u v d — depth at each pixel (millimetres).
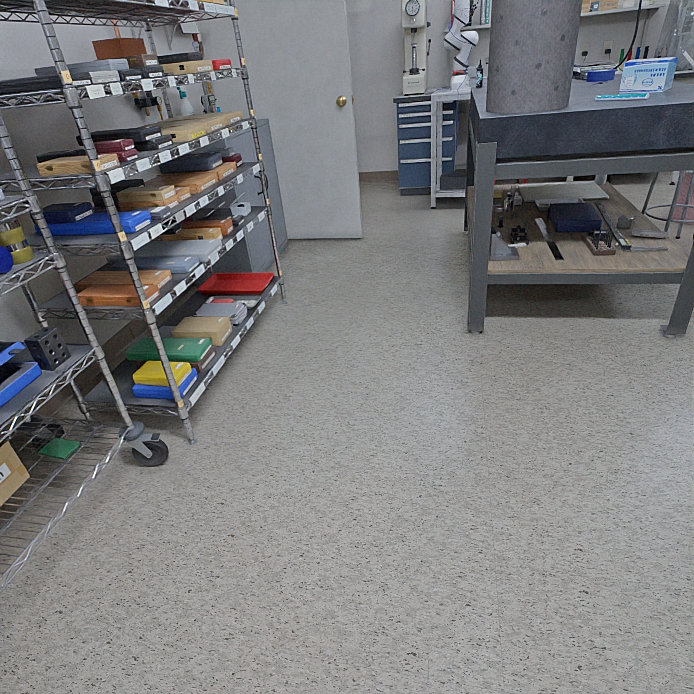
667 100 1739
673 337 2127
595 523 1369
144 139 1585
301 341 2412
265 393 2060
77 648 1204
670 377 1895
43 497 1660
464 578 1265
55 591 1346
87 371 2267
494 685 1049
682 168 1764
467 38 3541
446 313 2519
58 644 1217
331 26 2948
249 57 3150
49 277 2043
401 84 4714
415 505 1482
